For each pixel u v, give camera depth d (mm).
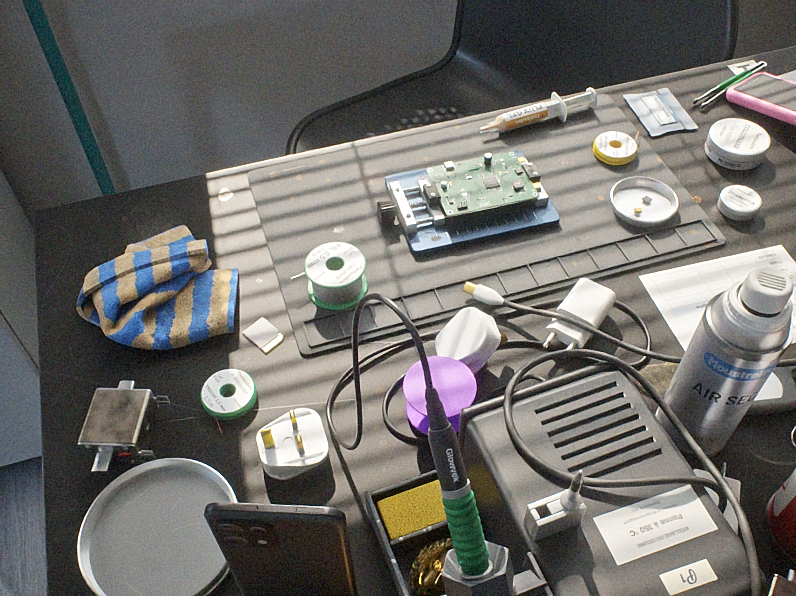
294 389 644
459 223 748
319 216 768
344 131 1246
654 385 642
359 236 750
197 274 708
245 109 1422
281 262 730
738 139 804
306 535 418
